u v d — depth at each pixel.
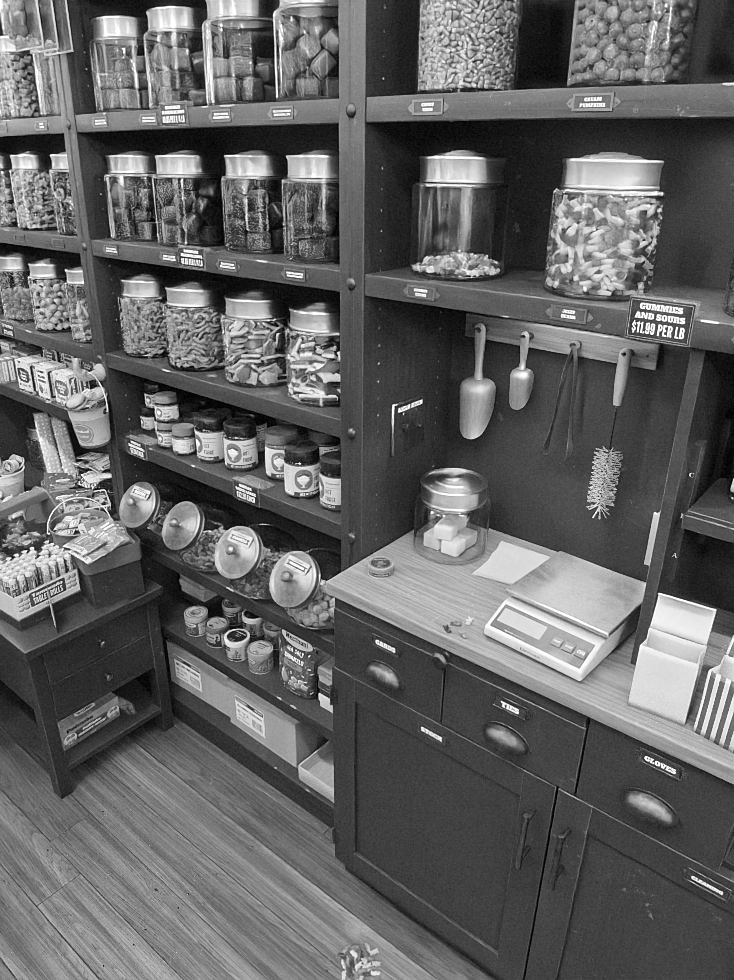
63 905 1.826
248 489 1.778
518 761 1.340
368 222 1.317
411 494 1.684
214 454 1.904
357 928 1.786
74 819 2.071
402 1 1.228
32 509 2.368
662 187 1.261
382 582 1.510
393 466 1.595
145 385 2.050
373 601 1.445
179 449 1.951
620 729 1.157
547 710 1.258
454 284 1.247
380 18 1.200
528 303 1.159
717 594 1.433
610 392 1.443
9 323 2.308
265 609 1.901
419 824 1.606
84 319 2.064
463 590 1.485
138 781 2.205
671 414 1.379
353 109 1.239
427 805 1.566
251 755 2.199
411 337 1.516
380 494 1.585
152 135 1.927
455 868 1.575
